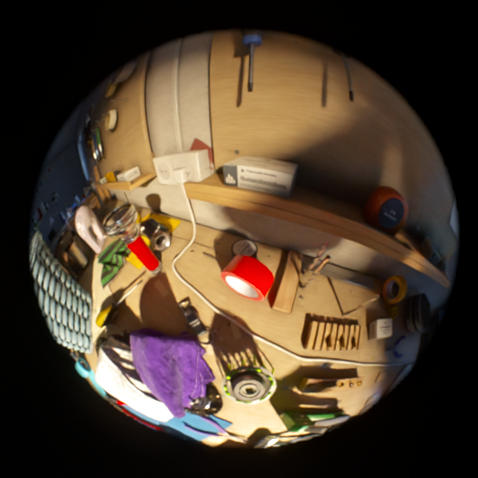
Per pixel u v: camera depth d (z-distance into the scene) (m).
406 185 0.087
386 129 0.057
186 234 0.398
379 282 0.250
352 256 0.277
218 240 0.380
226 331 0.213
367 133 0.085
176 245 0.365
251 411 0.079
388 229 0.117
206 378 0.131
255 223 0.345
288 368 0.152
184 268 0.312
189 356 0.151
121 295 0.235
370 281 0.258
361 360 0.116
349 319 0.202
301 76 0.064
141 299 0.240
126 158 0.305
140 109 0.152
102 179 0.420
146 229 0.336
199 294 0.261
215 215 0.384
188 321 0.213
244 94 0.117
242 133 0.172
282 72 0.068
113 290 0.239
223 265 0.321
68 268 0.163
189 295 0.263
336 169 0.153
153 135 0.244
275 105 0.120
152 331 0.179
